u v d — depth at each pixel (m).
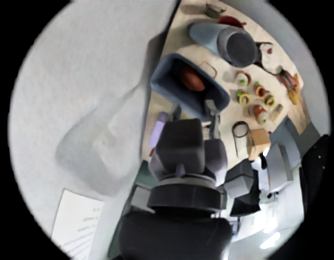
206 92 0.391
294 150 1.064
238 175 1.062
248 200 1.309
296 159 1.178
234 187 1.068
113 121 0.261
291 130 0.713
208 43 0.132
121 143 0.380
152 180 1.167
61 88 0.066
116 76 0.187
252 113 0.382
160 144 0.051
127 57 0.185
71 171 0.118
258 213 2.269
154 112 0.530
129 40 0.149
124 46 0.149
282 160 0.881
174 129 0.057
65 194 0.085
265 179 2.223
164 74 0.318
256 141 0.383
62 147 0.093
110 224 0.409
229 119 0.446
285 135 1.011
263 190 2.789
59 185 0.076
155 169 0.068
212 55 0.283
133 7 0.072
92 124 0.171
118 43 0.127
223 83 0.346
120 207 0.667
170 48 0.303
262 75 0.249
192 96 0.359
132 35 0.144
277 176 0.873
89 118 0.155
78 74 0.086
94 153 0.204
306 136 0.357
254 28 0.120
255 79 0.277
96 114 0.175
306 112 0.289
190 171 0.053
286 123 0.853
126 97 0.284
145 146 0.762
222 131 0.504
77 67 0.077
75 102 0.105
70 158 0.116
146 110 0.587
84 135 0.152
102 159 0.253
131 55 0.194
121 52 0.154
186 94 0.345
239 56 0.103
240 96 0.322
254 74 0.265
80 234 0.078
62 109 0.081
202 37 0.141
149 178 1.174
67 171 0.106
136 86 0.319
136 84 0.311
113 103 0.227
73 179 0.123
